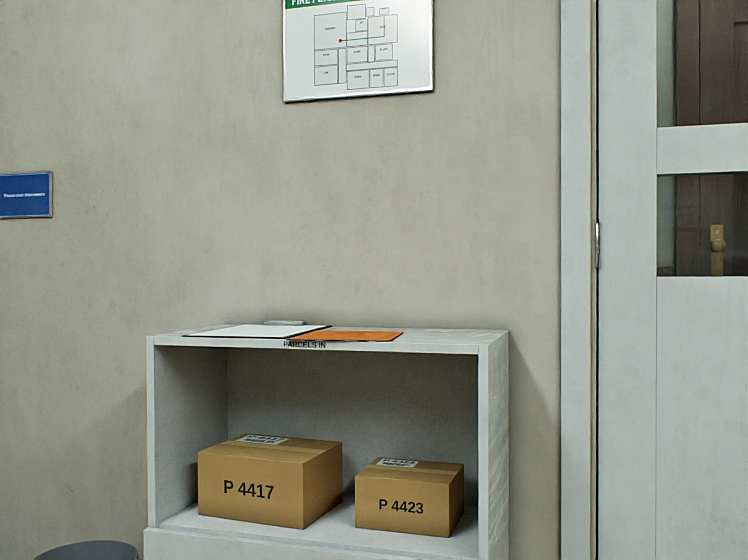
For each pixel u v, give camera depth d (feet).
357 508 4.994
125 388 6.429
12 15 6.714
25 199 6.678
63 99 6.566
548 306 5.366
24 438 6.755
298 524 4.975
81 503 6.585
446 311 5.587
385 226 5.715
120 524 6.469
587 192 5.238
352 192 5.789
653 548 5.200
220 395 5.960
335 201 5.832
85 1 6.481
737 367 5.024
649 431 5.195
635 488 5.229
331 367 5.801
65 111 6.562
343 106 5.799
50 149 6.616
